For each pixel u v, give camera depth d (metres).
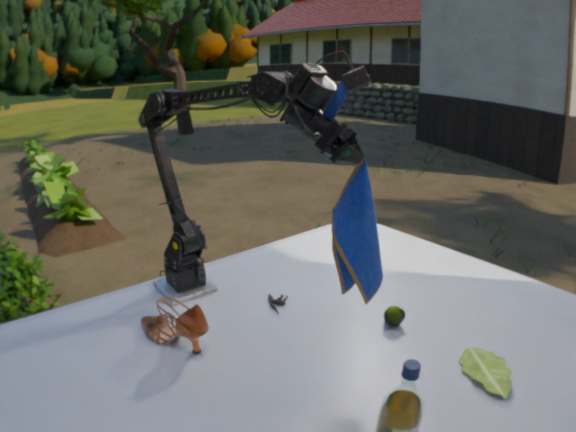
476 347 0.910
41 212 3.710
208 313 1.069
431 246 1.510
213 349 0.920
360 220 0.769
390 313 0.992
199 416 0.711
